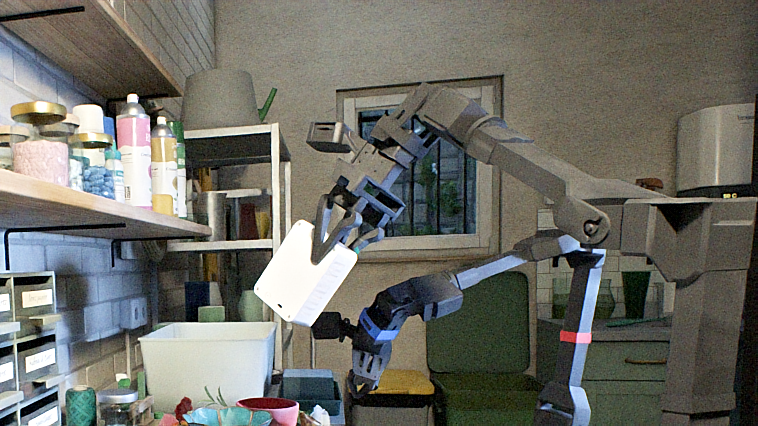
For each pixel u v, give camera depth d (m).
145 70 1.558
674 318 0.508
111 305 1.928
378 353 1.182
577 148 3.322
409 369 3.610
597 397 2.825
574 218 0.551
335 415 1.492
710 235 0.481
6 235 1.238
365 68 3.520
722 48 3.142
